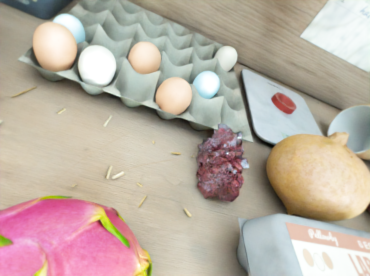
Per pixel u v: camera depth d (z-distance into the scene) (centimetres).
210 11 49.6
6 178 19.5
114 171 24.1
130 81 32.0
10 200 18.6
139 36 39.2
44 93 26.9
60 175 21.5
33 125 23.7
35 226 11.8
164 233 22.0
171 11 49.9
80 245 12.1
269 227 19.2
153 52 31.1
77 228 12.3
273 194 31.6
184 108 29.6
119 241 13.7
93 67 26.1
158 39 40.1
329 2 47.2
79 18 37.0
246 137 32.6
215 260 22.3
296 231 19.2
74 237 12.1
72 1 43.3
